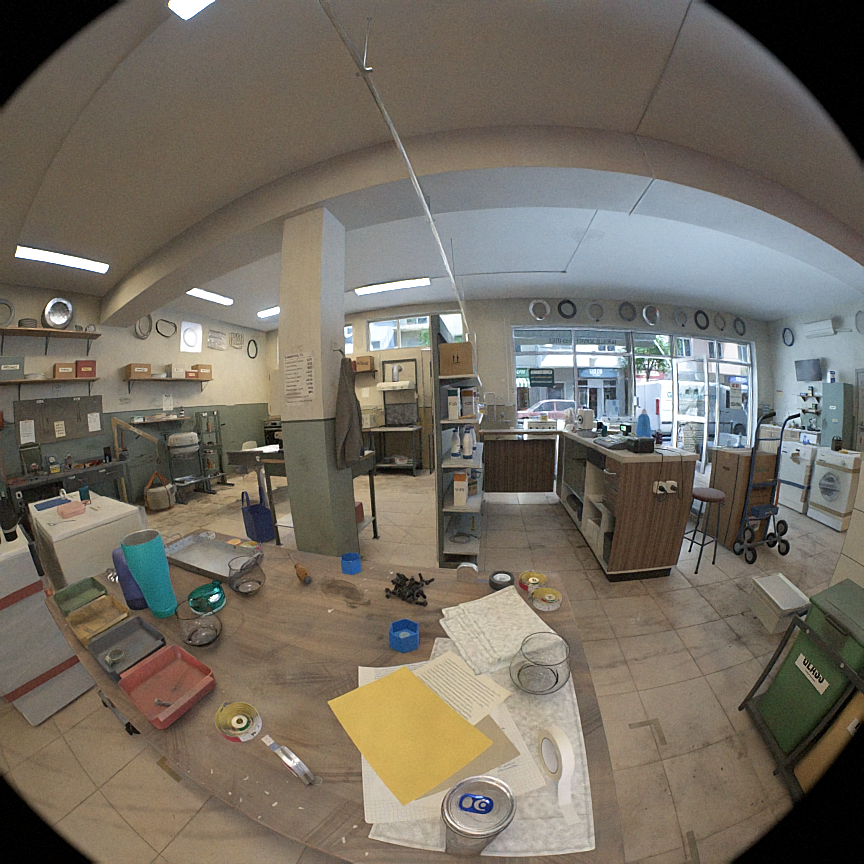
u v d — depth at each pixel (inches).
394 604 24.71
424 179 60.47
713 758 13.07
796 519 62.85
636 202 55.71
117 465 107.44
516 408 219.89
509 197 66.62
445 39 24.78
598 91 31.11
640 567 65.98
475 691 14.36
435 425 84.97
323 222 70.03
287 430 80.14
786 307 100.19
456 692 14.44
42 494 70.10
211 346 195.71
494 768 8.85
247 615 21.73
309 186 66.35
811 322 87.15
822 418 83.81
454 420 83.44
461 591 26.23
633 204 57.08
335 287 80.20
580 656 15.84
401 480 204.54
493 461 149.26
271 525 110.75
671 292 146.86
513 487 148.32
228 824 13.13
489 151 53.51
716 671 28.47
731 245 72.41
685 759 15.92
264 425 242.68
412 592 25.62
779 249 42.31
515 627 19.55
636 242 100.20
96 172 32.80
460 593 25.92
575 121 43.73
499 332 209.46
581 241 110.19
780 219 30.11
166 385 159.63
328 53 26.80
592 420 125.14
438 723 12.16
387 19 19.40
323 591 26.61
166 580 19.57
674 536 62.45
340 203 68.86
